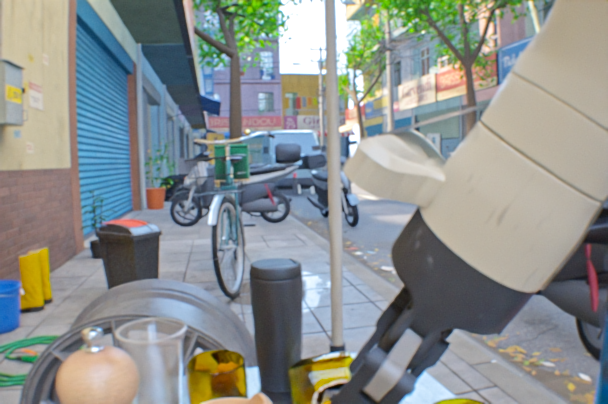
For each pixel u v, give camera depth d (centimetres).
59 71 400.7
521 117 18.1
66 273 362.7
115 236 291.6
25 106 321.4
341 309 126.8
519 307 20.8
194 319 109.8
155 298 114.4
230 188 304.5
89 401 28.8
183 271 370.1
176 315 107.4
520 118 18.2
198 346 98.3
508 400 155.0
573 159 17.1
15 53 300.0
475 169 19.5
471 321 20.4
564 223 18.2
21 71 282.6
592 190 17.7
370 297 290.0
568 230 18.5
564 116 16.9
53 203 381.3
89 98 553.5
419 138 26.0
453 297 20.2
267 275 62.3
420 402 60.3
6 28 282.7
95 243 417.7
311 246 469.9
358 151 20.3
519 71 18.8
